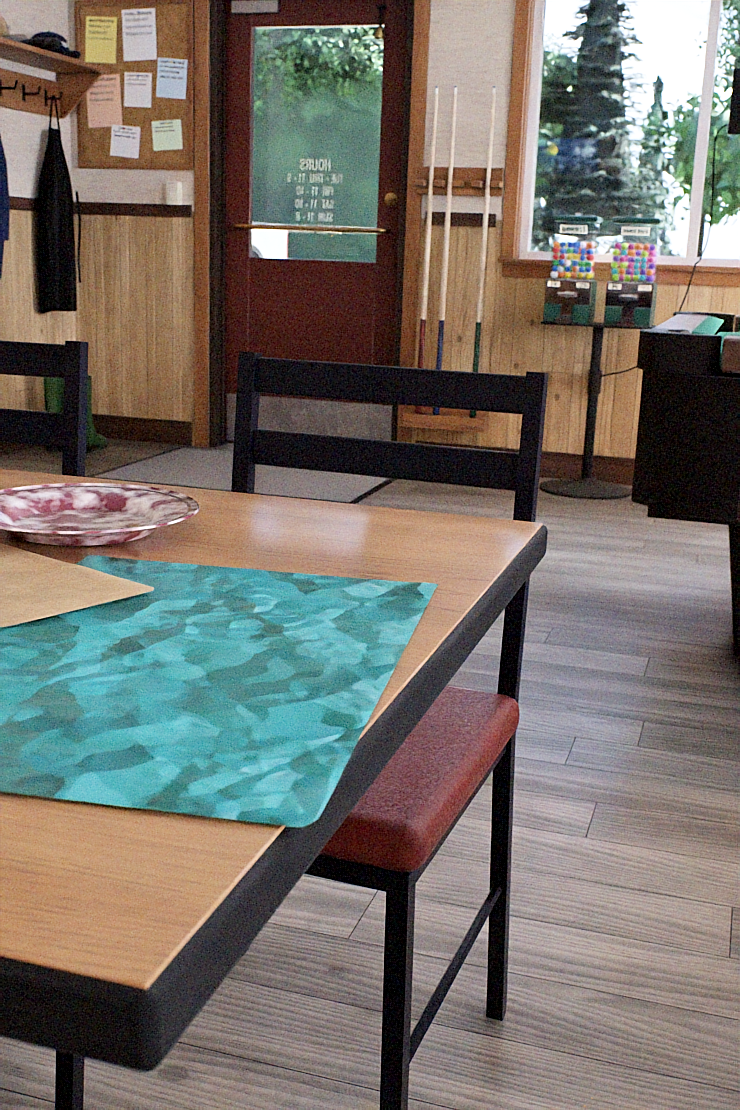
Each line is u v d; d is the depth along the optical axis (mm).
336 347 5773
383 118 5464
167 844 483
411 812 1141
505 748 1469
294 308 5792
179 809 509
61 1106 1330
